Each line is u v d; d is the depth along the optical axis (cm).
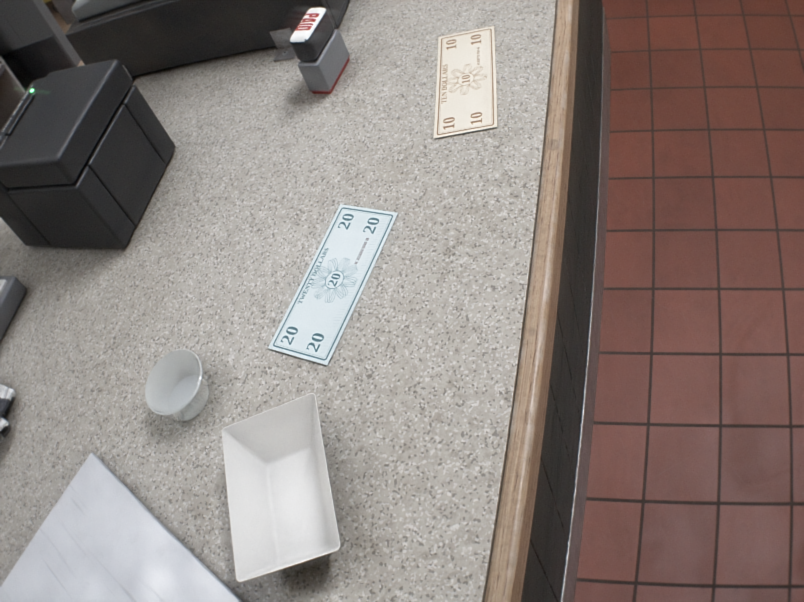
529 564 92.4
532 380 58.2
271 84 90.2
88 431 70.7
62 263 86.2
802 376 138.8
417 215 71.0
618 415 149.5
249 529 56.8
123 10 94.3
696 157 175.9
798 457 131.0
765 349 144.9
